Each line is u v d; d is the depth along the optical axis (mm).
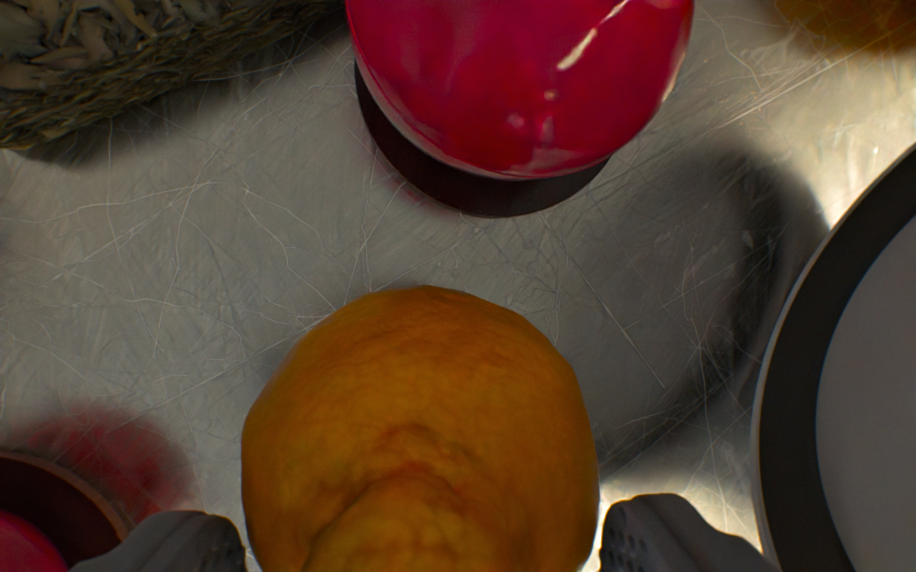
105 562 67
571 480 81
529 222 141
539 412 81
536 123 87
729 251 151
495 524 65
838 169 156
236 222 130
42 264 123
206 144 128
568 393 90
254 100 129
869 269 132
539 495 75
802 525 117
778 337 146
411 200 136
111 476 126
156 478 128
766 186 152
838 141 155
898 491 104
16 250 122
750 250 152
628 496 148
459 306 94
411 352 81
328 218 133
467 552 60
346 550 60
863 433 116
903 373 113
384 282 136
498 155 92
